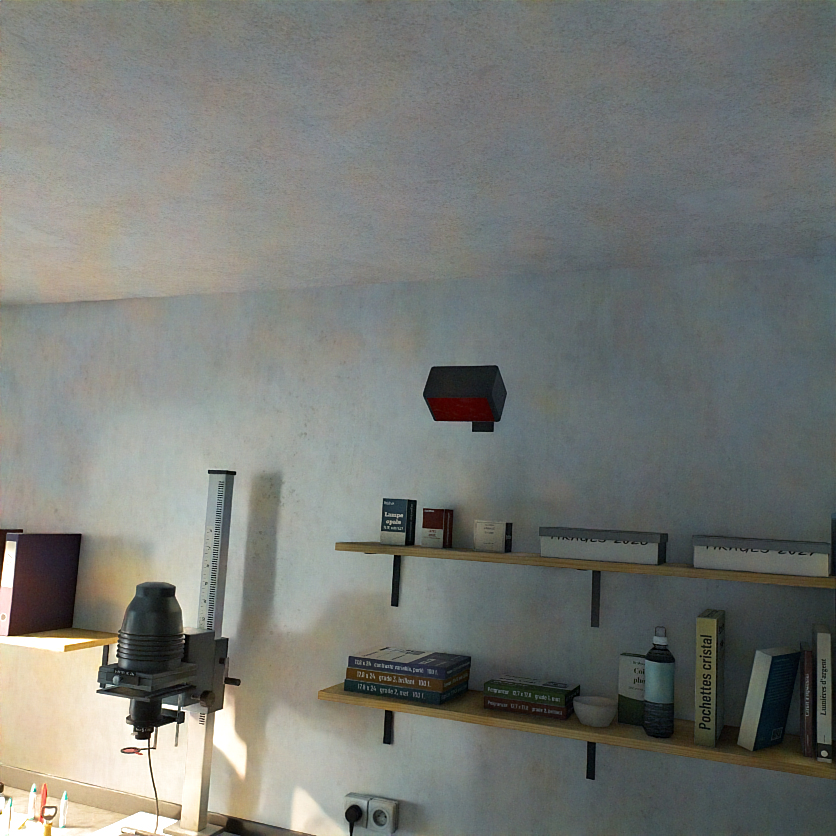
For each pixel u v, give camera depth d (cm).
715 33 111.1
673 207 172.6
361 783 225.0
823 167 149.9
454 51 118.8
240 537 249.5
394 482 232.6
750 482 197.4
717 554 178.7
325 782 229.0
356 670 205.7
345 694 202.7
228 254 222.3
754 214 174.0
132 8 112.6
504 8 108.1
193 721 235.4
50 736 267.3
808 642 188.5
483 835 210.8
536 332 222.3
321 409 244.5
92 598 267.9
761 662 171.4
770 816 187.0
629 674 189.0
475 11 109.1
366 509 234.8
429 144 149.3
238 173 167.2
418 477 230.0
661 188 163.2
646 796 197.4
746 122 134.9
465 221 187.5
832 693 185.4
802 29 109.2
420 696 198.5
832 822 182.3
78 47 123.2
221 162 162.2
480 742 214.1
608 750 201.9
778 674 173.1
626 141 143.9
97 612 266.4
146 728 212.5
